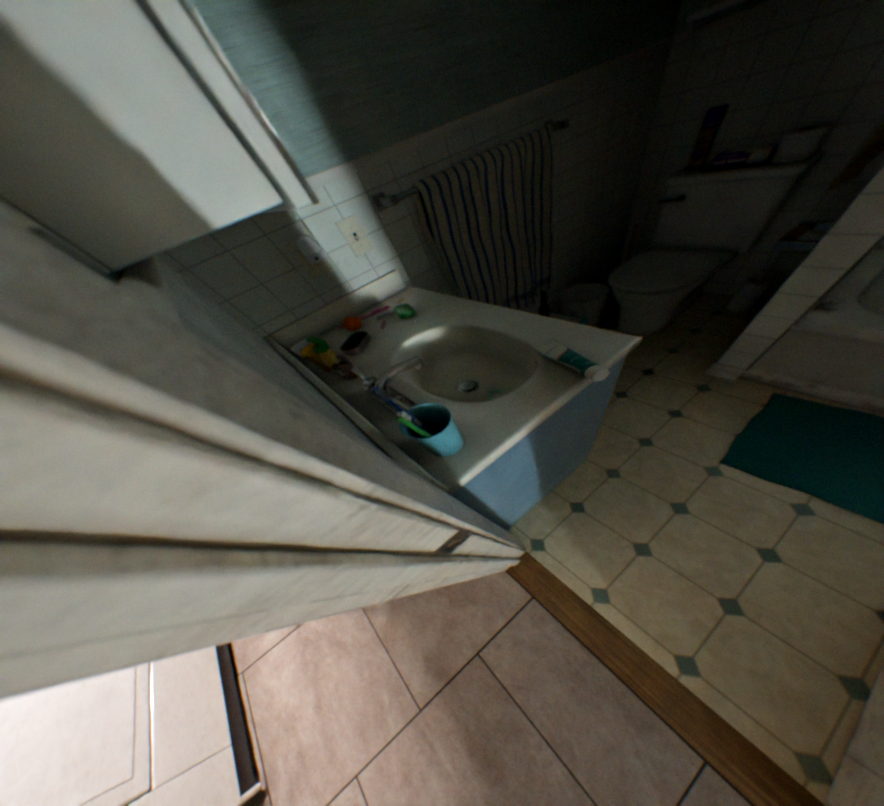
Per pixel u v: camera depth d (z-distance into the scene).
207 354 0.096
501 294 1.245
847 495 0.876
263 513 0.099
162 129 0.133
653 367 1.415
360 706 0.836
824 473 0.930
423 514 0.204
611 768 0.654
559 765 0.675
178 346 0.085
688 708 0.683
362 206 0.801
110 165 0.130
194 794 0.664
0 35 0.101
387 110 0.708
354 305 0.944
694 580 0.837
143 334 0.075
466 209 0.904
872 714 0.598
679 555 0.885
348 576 0.152
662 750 0.653
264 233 0.710
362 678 0.879
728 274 1.555
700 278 1.197
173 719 0.746
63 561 0.062
